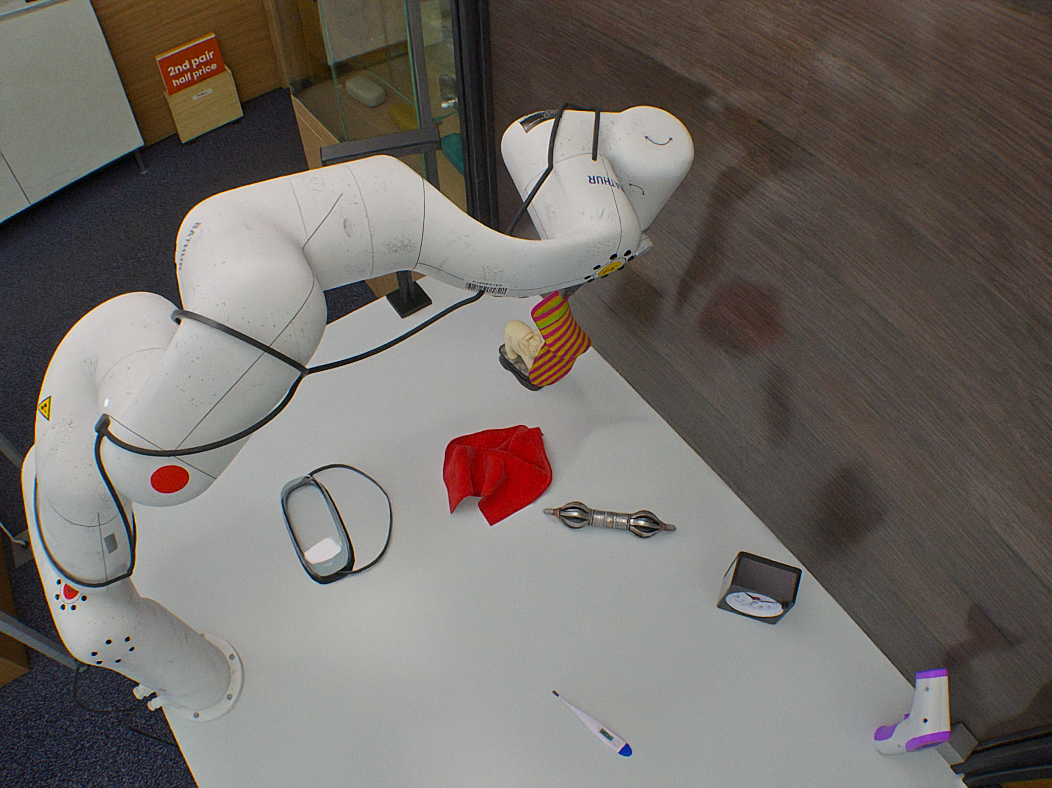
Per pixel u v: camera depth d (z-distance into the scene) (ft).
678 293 2.747
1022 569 1.745
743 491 3.036
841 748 2.370
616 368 3.519
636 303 3.055
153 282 7.541
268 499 3.107
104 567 1.612
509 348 3.417
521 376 3.463
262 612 2.773
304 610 2.785
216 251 1.185
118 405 1.240
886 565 2.364
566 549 2.957
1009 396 1.575
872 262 1.820
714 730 2.464
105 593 1.786
